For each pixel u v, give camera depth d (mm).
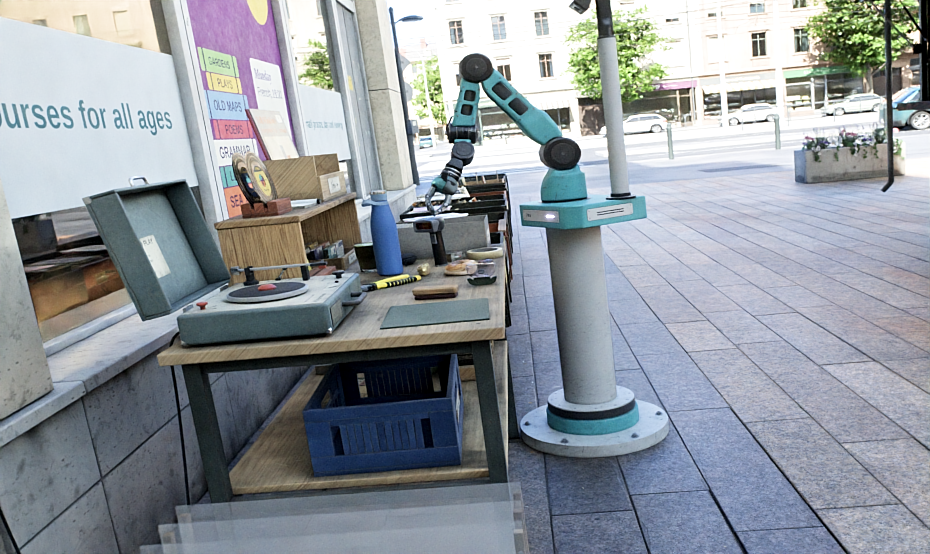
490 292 1918
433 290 1895
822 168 10629
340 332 1653
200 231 1936
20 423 1709
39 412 1779
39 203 2374
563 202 2577
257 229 1988
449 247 2534
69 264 3850
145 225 1765
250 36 4613
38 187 2378
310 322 1609
